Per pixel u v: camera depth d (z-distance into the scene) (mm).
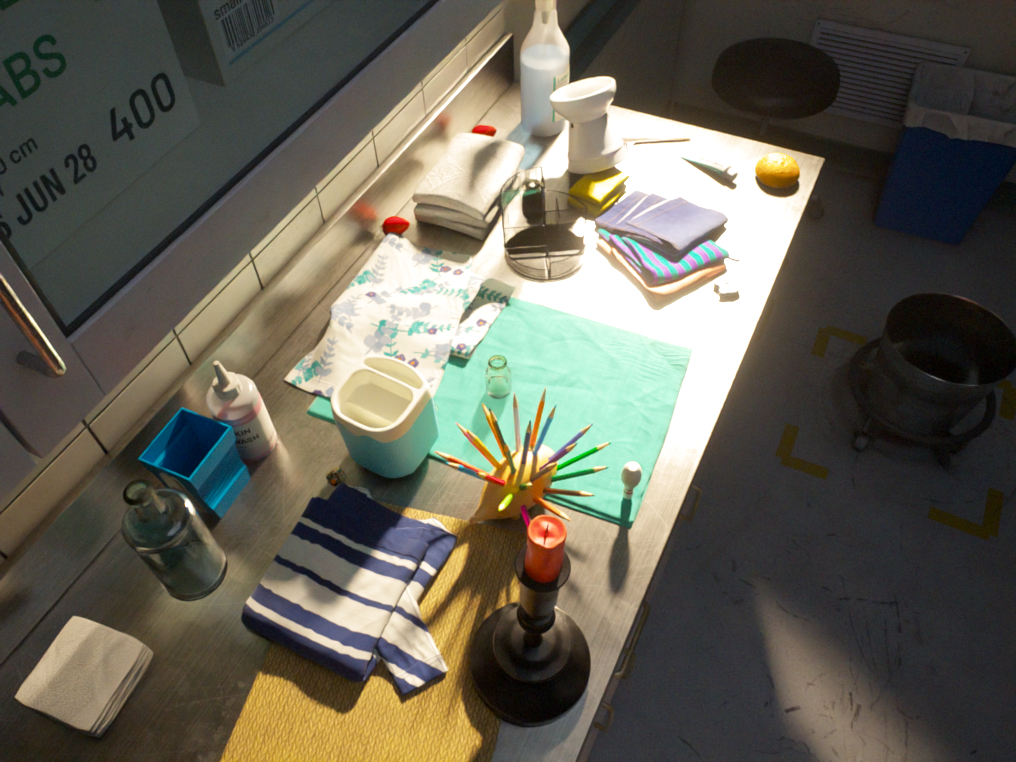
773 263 1255
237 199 529
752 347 2339
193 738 842
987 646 1775
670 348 1151
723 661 1775
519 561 686
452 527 982
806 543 1945
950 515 1977
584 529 978
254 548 978
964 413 1933
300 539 949
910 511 1989
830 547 1936
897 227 2609
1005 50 2350
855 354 2111
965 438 1930
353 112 614
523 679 802
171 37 445
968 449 2095
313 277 1197
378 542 947
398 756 821
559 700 831
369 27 607
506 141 1371
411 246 1298
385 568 925
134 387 961
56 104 397
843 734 1672
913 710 1696
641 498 1001
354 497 1001
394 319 1183
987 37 2347
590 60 1974
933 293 1984
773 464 2088
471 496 1013
